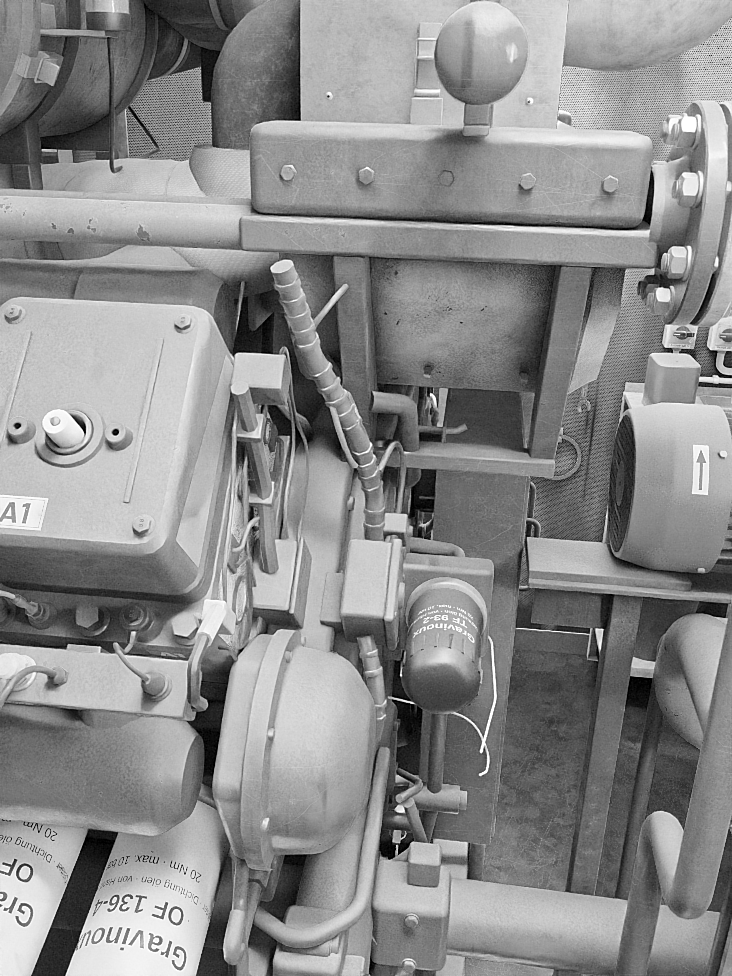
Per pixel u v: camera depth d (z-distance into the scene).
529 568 1.235
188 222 0.887
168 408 0.792
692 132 0.795
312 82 0.969
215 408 0.852
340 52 0.954
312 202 0.861
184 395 0.795
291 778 0.875
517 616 3.204
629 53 1.218
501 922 1.123
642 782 1.513
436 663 1.003
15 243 1.327
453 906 1.134
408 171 0.840
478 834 1.500
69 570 0.804
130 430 0.785
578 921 1.121
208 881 1.046
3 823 1.010
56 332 0.829
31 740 0.897
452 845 2.113
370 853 1.084
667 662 1.282
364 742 0.921
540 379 1.008
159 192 1.151
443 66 0.668
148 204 0.898
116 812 0.881
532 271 0.939
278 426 1.485
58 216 0.901
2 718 0.915
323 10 0.941
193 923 1.003
